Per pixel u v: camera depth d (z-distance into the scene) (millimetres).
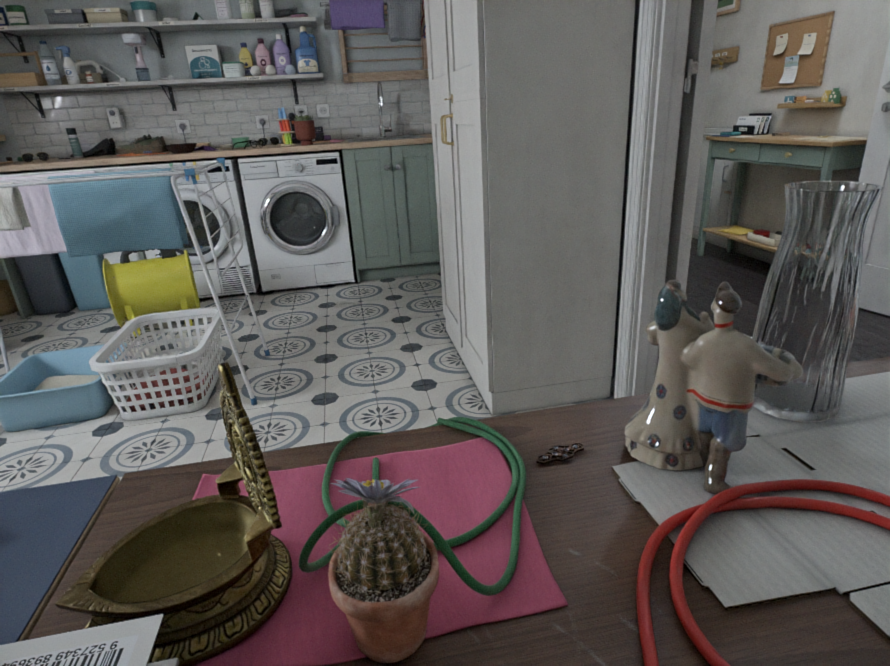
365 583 278
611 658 297
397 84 3881
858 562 345
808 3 3107
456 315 2464
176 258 2972
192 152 3309
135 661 227
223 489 372
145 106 3629
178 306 2979
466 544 380
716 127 3977
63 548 400
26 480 1790
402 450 493
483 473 454
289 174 3363
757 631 308
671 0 1518
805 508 389
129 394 2063
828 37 3000
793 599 326
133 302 2853
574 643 307
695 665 291
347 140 3746
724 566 348
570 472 450
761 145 3193
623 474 439
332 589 285
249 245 3551
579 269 1873
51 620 341
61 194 1961
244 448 318
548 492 428
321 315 3142
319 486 450
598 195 1792
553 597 334
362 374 2391
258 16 3510
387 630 284
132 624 244
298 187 3359
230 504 370
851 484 413
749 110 3644
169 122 3689
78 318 3334
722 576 341
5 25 3203
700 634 299
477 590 312
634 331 1895
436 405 2102
